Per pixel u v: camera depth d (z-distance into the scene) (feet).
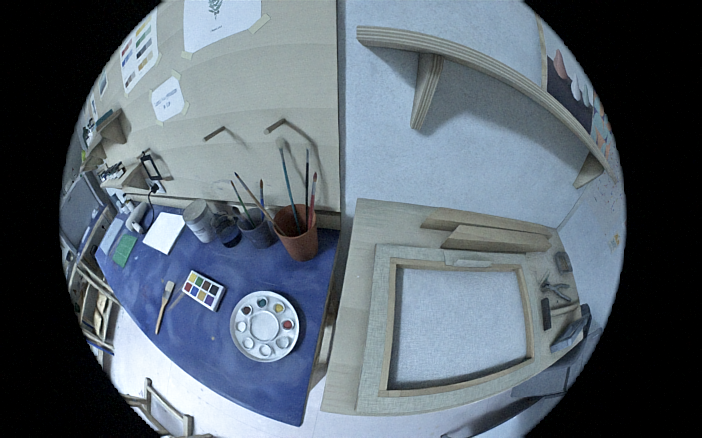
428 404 0.517
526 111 0.656
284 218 1.492
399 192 1.434
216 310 1.235
